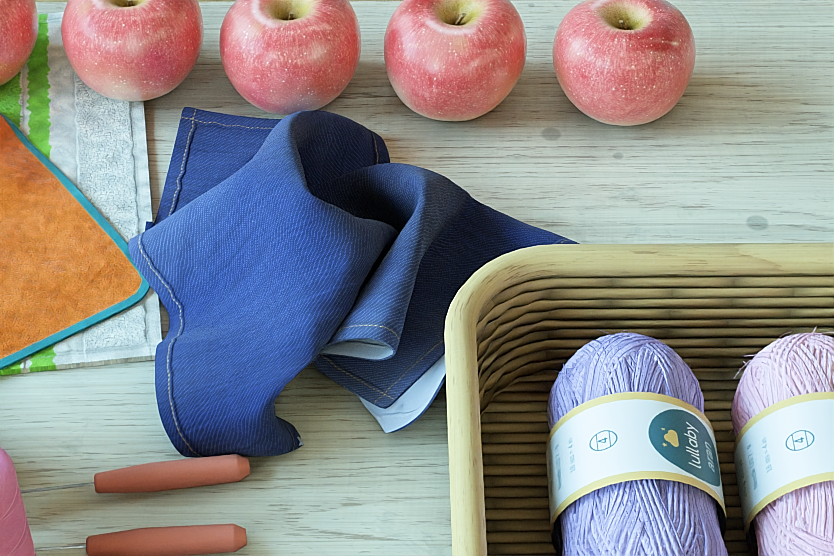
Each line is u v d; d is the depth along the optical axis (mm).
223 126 1191
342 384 1039
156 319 1080
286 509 997
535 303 1022
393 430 1016
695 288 1019
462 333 960
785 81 1229
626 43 1147
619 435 921
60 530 987
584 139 1190
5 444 1024
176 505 998
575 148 1185
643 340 971
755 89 1224
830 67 1239
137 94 1179
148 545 965
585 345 982
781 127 1199
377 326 1018
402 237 1055
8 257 1105
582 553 894
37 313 1078
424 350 1051
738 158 1180
